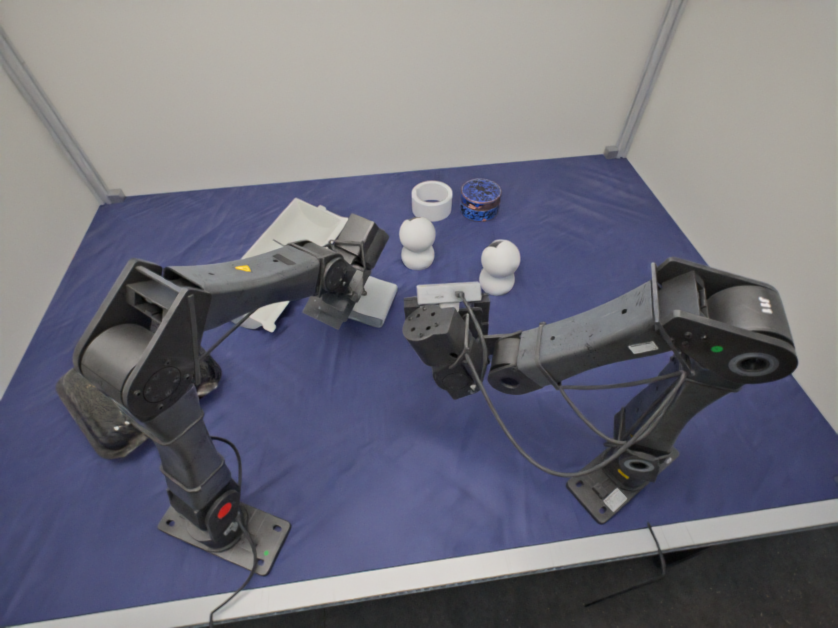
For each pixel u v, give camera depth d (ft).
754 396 2.623
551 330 1.731
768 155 2.704
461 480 2.337
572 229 3.572
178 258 3.417
